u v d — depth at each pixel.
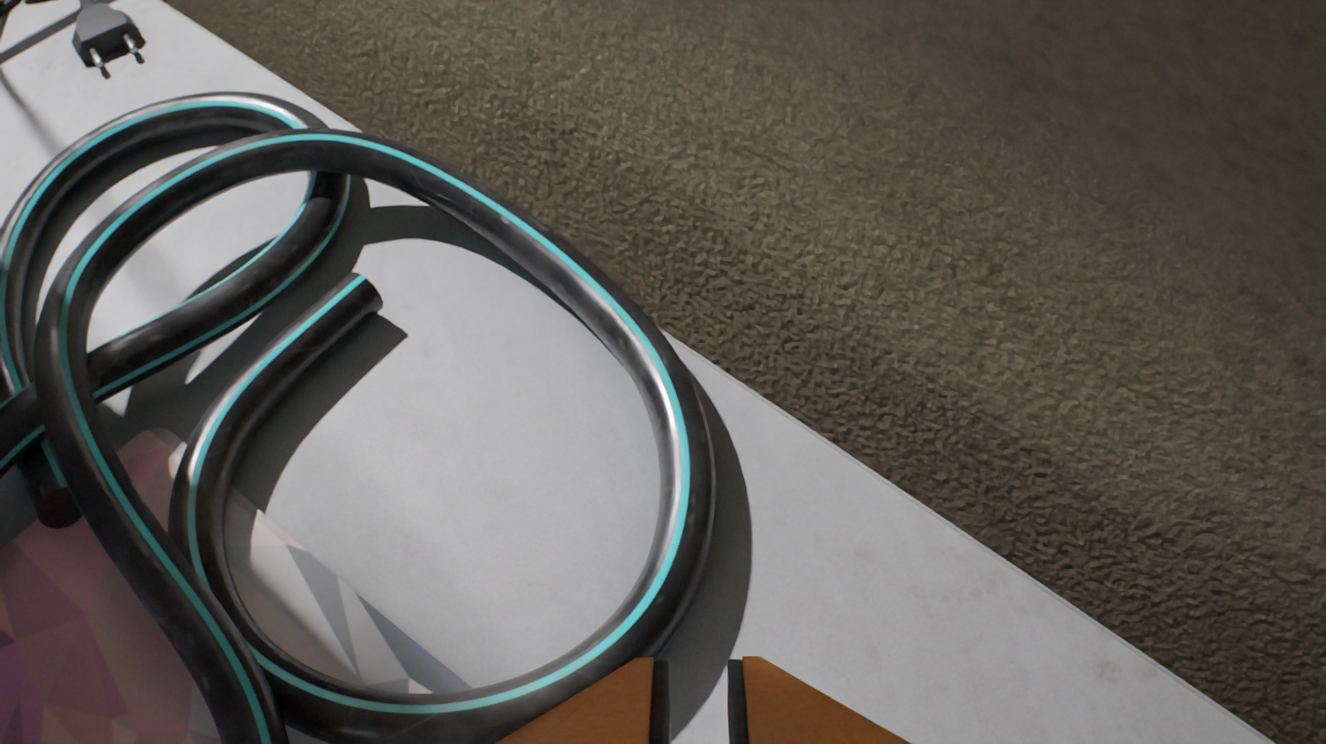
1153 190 0.284
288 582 0.319
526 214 0.401
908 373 0.406
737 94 0.379
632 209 0.467
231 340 0.385
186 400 0.367
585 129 0.455
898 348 0.401
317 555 0.328
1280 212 0.258
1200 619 0.369
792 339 0.444
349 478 0.347
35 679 0.293
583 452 0.356
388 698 0.279
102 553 0.323
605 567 0.328
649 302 0.503
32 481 0.319
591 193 0.482
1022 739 0.292
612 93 0.428
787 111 0.367
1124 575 0.385
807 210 0.391
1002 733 0.294
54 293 0.334
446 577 0.325
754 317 0.453
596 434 0.361
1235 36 0.239
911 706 0.299
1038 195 0.314
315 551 0.329
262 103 0.450
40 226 0.412
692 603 0.321
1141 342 0.318
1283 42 0.231
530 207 0.526
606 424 0.363
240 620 0.293
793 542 0.335
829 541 0.335
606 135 0.448
